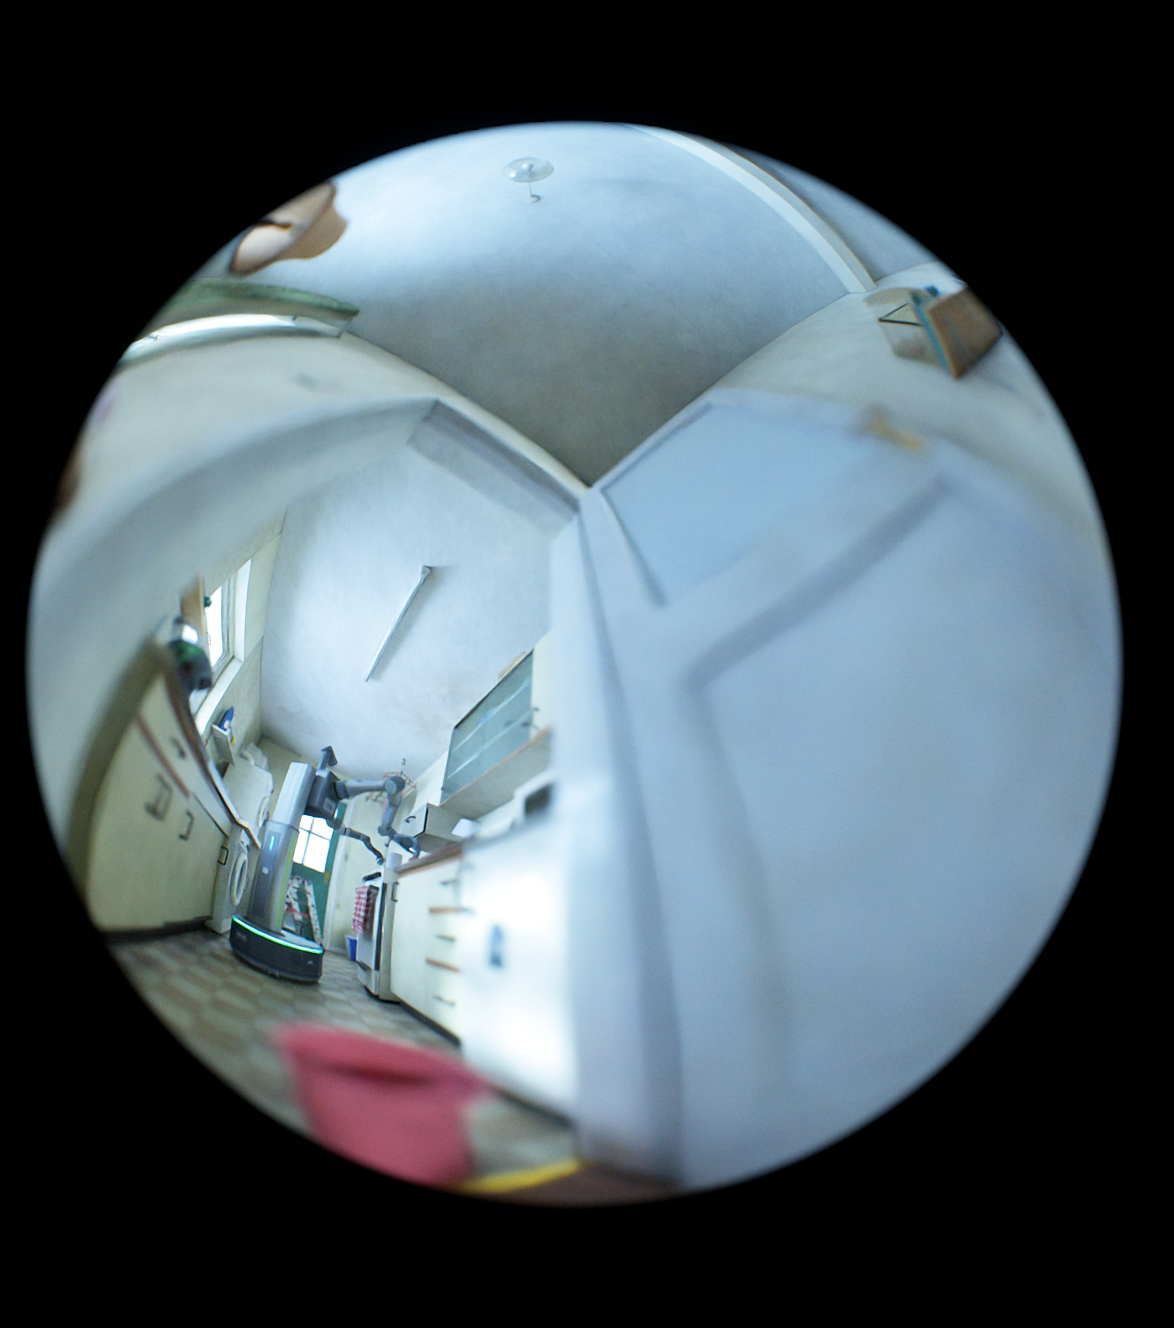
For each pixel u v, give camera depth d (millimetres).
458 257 798
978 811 131
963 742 175
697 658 499
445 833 2043
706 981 237
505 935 658
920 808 190
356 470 1466
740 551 533
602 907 441
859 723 285
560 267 936
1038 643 106
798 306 932
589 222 666
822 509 426
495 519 1797
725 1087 119
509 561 1992
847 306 677
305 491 586
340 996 857
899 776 224
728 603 502
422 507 1694
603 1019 310
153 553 174
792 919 231
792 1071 97
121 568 112
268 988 506
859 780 258
